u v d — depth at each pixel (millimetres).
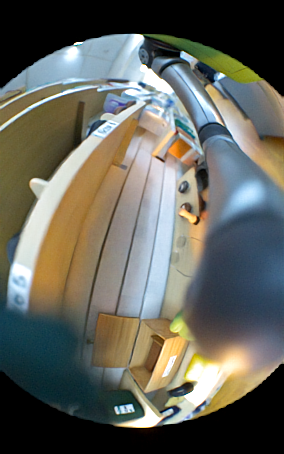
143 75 1985
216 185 65
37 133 153
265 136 465
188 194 525
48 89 119
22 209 243
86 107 266
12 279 52
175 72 85
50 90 132
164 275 466
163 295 453
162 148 585
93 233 383
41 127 151
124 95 507
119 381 219
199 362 147
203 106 132
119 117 165
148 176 570
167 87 2441
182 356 204
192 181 521
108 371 231
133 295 388
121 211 451
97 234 389
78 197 173
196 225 423
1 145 71
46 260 104
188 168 684
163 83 2271
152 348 284
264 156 555
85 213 336
